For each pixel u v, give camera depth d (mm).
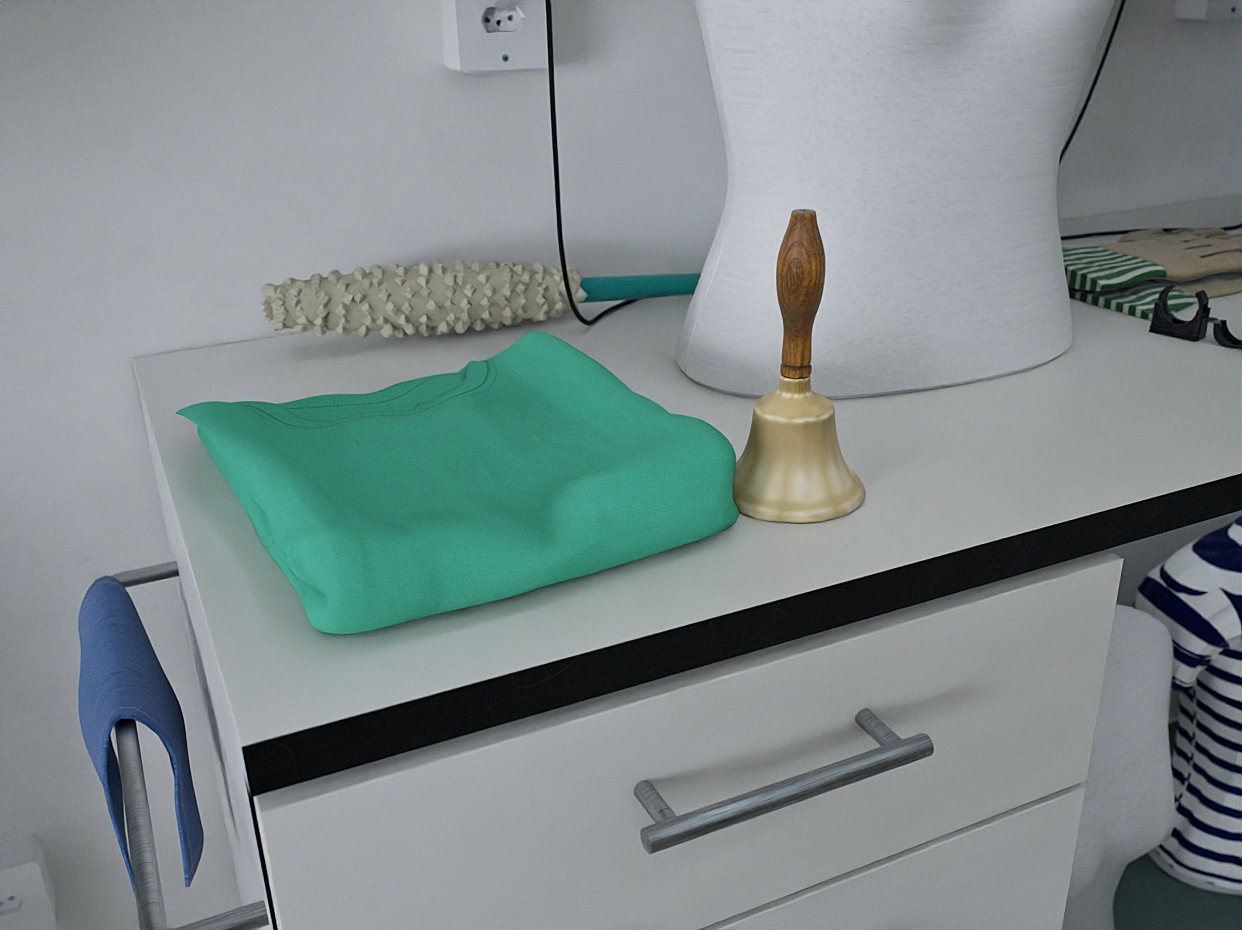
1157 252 1045
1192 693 1347
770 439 643
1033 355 845
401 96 946
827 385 799
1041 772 706
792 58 718
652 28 1014
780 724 597
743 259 798
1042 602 650
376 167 958
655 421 662
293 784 488
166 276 920
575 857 571
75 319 903
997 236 797
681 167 1073
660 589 577
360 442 681
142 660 775
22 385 904
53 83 841
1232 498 687
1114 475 684
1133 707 1108
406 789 514
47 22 826
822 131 740
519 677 517
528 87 987
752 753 596
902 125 739
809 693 598
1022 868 733
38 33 826
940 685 639
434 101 958
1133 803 1089
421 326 930
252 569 606
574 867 573
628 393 710
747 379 807
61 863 1061
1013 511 645
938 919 715
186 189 903
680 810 589
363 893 525
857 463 708
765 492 645
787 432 637
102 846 1072
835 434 651
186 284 928
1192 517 677
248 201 925
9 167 848
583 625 549
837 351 792
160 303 925
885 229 769
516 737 530
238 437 652
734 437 750
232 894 1149
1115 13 1218
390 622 536
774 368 799
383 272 911
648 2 1004
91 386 925
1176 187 1343
